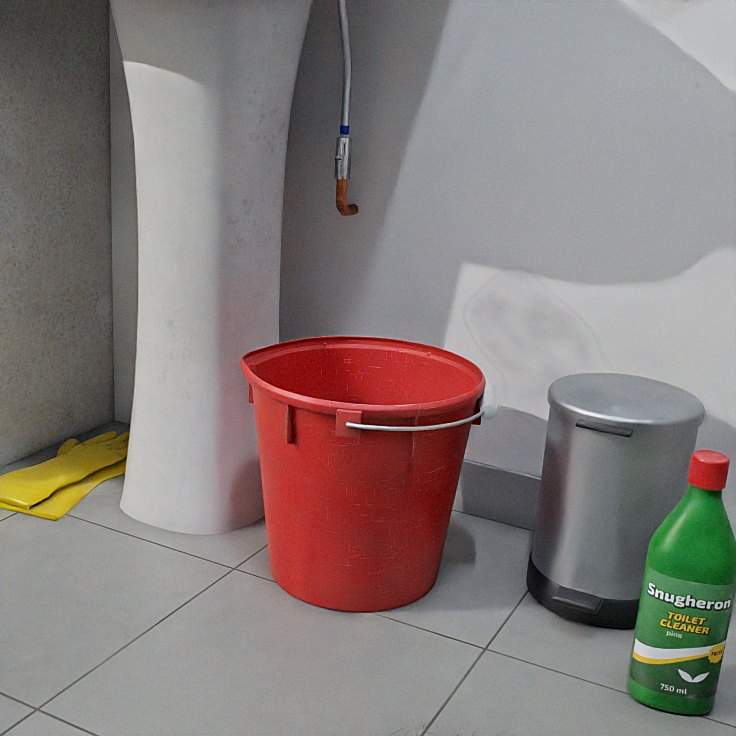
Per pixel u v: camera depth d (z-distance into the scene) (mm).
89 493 1391
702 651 948
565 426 1103
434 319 1361
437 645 1072
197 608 1116
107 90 1514
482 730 935
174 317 1250
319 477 1065
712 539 925
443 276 1340
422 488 1084
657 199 1188
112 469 1469
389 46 1298
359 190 1367
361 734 919
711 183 1155
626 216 1209
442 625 1112
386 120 1324
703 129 1145
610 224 1221
